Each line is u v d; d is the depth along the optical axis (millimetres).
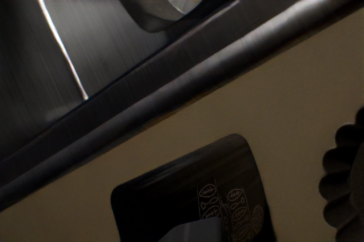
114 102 293
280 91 234
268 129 241
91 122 308
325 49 217
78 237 342
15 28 518
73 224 342
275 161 243
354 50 210
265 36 228
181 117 270
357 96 213
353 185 221
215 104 256
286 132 236
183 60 259
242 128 250
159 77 270
